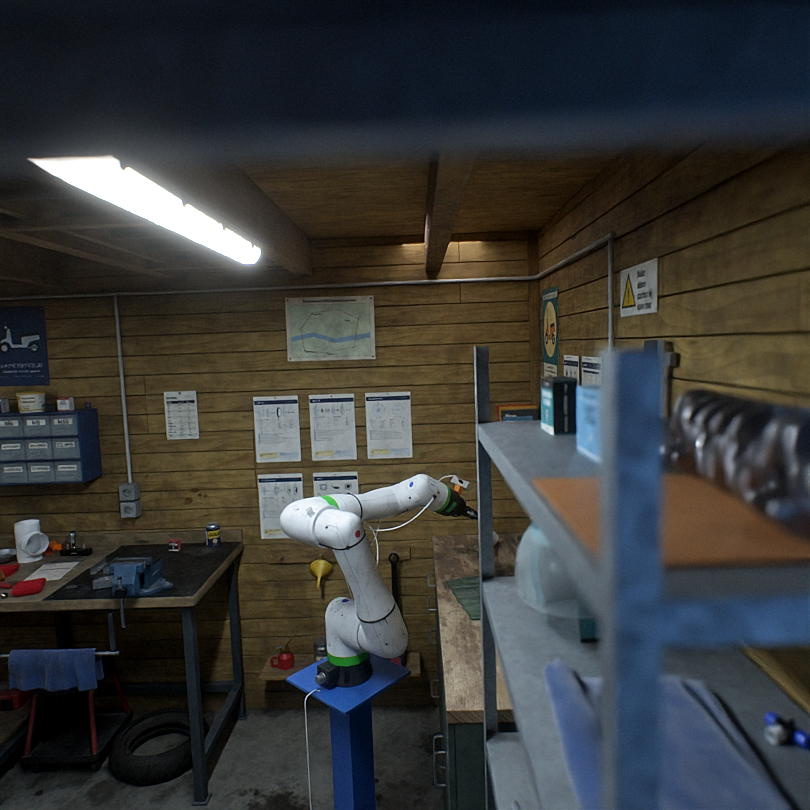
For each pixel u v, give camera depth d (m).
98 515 2.953
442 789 2.443
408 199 2.116
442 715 2.072
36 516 2.958
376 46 0.255
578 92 0.256
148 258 2.291
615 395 0.413
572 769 0.766
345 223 2.487
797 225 0.911
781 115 0.228
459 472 2.905
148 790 2.498
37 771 2.613
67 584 2.456
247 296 2.843
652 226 1.462
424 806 2.357
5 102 0.260
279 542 2.952
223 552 2.777
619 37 0.254
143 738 2.772
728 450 0.641
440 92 0.257
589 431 0.942
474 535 2.899
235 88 0.258
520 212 2.398
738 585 0.449
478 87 0.256
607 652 0.448
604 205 1.818
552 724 0.889
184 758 2.568
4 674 3.037
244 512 2.940
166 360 2.877
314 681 1.949
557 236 2.421
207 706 3.037
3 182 1.584
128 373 2.886
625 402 0.414
